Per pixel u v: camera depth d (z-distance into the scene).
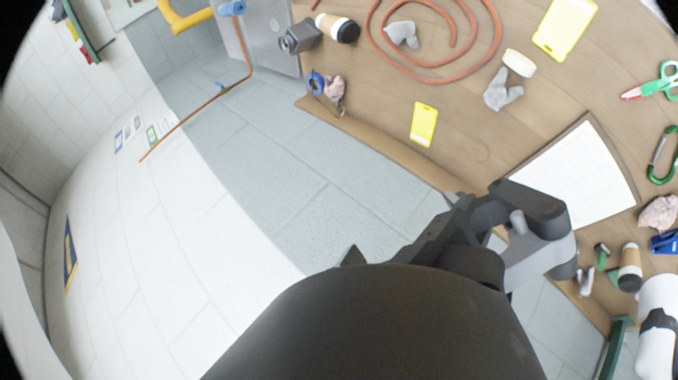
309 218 0.520
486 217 0.093
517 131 0.324
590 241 0.299
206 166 0.618
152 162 0.655
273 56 0.810
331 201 0.541
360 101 0.588
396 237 0.493
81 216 0.545
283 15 0.631
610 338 0.261
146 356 0.327
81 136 0.726
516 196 0.065
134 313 0.381
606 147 0.178
